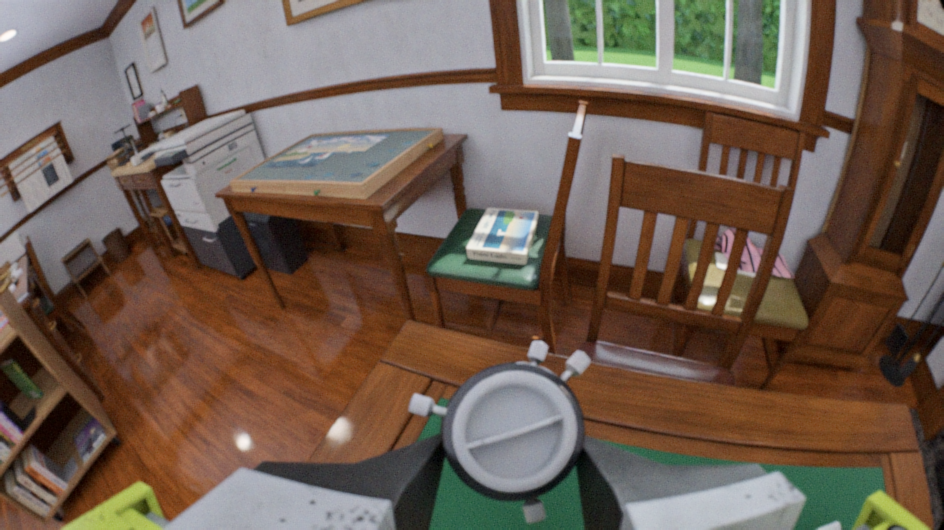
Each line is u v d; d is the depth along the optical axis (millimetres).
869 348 853
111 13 1808
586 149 1355
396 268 1238
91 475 980
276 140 2041
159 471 1069
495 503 359
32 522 645
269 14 1494
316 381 1460
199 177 1719
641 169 678
